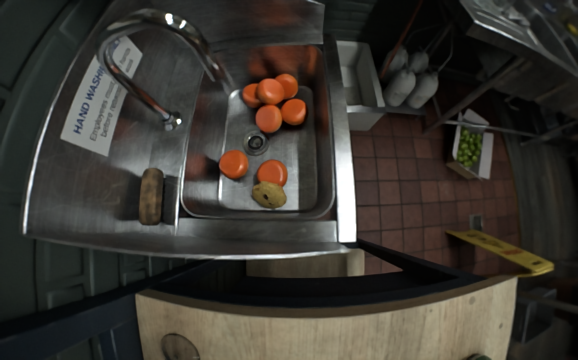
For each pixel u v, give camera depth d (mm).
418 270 407
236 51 353
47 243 123
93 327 133
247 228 271
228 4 269
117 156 224
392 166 1157
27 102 96
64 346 89
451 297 202
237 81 442
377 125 1220
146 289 238
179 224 275
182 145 303
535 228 987
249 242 252
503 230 1016
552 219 982
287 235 267
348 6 839
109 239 159
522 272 539
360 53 1143
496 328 177
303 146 431
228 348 197
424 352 183
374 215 1098
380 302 234
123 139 234
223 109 439
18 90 85
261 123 407
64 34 119
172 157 299
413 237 1057
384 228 1079
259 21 314
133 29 118
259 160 428
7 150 81
